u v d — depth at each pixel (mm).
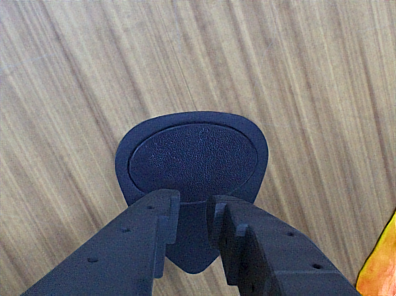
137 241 70
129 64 105
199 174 111
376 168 129
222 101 113
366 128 124
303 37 112
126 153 105
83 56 103
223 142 109
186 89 110
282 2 109
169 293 127
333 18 113
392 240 135
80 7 99
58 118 106
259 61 112
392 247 135
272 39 111
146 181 108
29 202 110
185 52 107
